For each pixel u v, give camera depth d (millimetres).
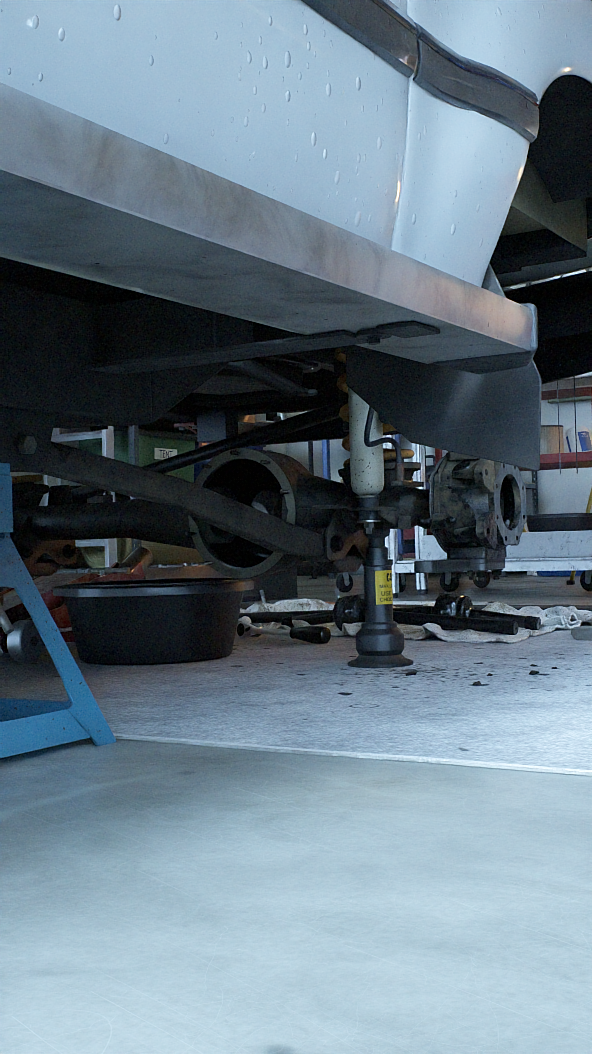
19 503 2705
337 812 1049
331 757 1315
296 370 2712
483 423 1592
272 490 2478
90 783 1209
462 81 1436
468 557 2082
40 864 905
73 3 889
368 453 2101
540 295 2960
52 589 2661
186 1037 580
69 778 1239
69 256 857
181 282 952
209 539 2389
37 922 765
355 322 1149
